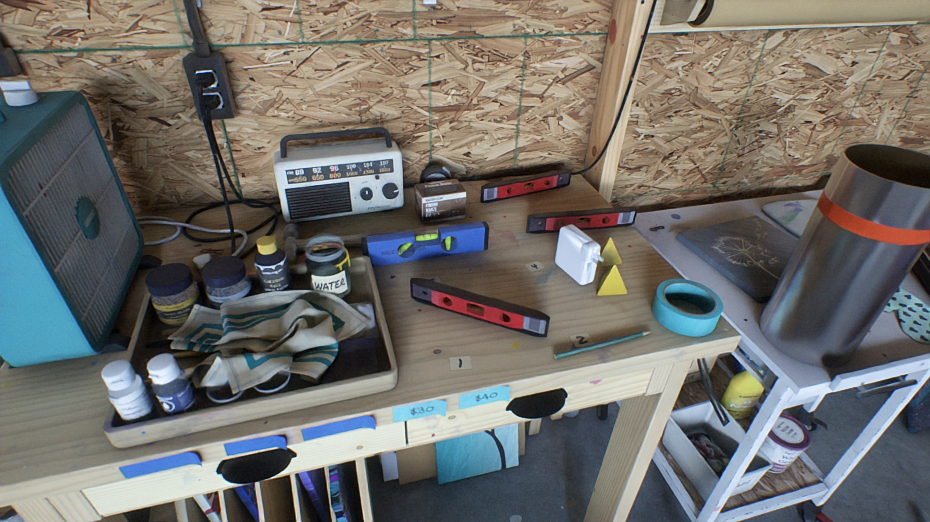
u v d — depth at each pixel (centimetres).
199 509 104.2
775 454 134.2
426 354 72.9
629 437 101.6
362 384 64.8
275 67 93.9
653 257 94.5
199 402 64.4
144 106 91.7
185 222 98.3
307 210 98.0
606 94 111.1
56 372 68.2
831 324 84.3
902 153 80.4
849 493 152.6
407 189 113.3
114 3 82.0
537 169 122.5
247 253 90.8
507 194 110.5
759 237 120.4
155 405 61.5
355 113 102.8
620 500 109.0
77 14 81.5
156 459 59.0
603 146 115.2
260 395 65.6
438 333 76.4
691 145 131.2
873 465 160.6
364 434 72.1
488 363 71.8
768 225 125.1
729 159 137.5
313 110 100.2
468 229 90.9
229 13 87.1
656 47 112.6
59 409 63.4
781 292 90.6
